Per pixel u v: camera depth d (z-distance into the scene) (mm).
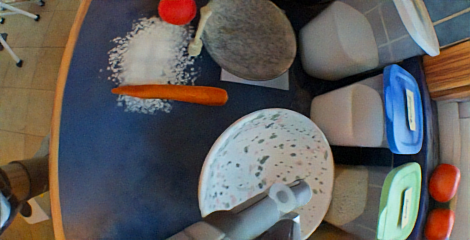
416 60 240
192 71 285
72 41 224
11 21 741
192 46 262
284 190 94
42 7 855
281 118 247
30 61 819
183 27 288
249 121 225
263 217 78
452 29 184
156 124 259
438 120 253
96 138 227
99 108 233
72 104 218
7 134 711
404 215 174
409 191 180
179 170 262
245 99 309
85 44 232
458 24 170
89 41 234
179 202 256
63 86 215
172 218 249
